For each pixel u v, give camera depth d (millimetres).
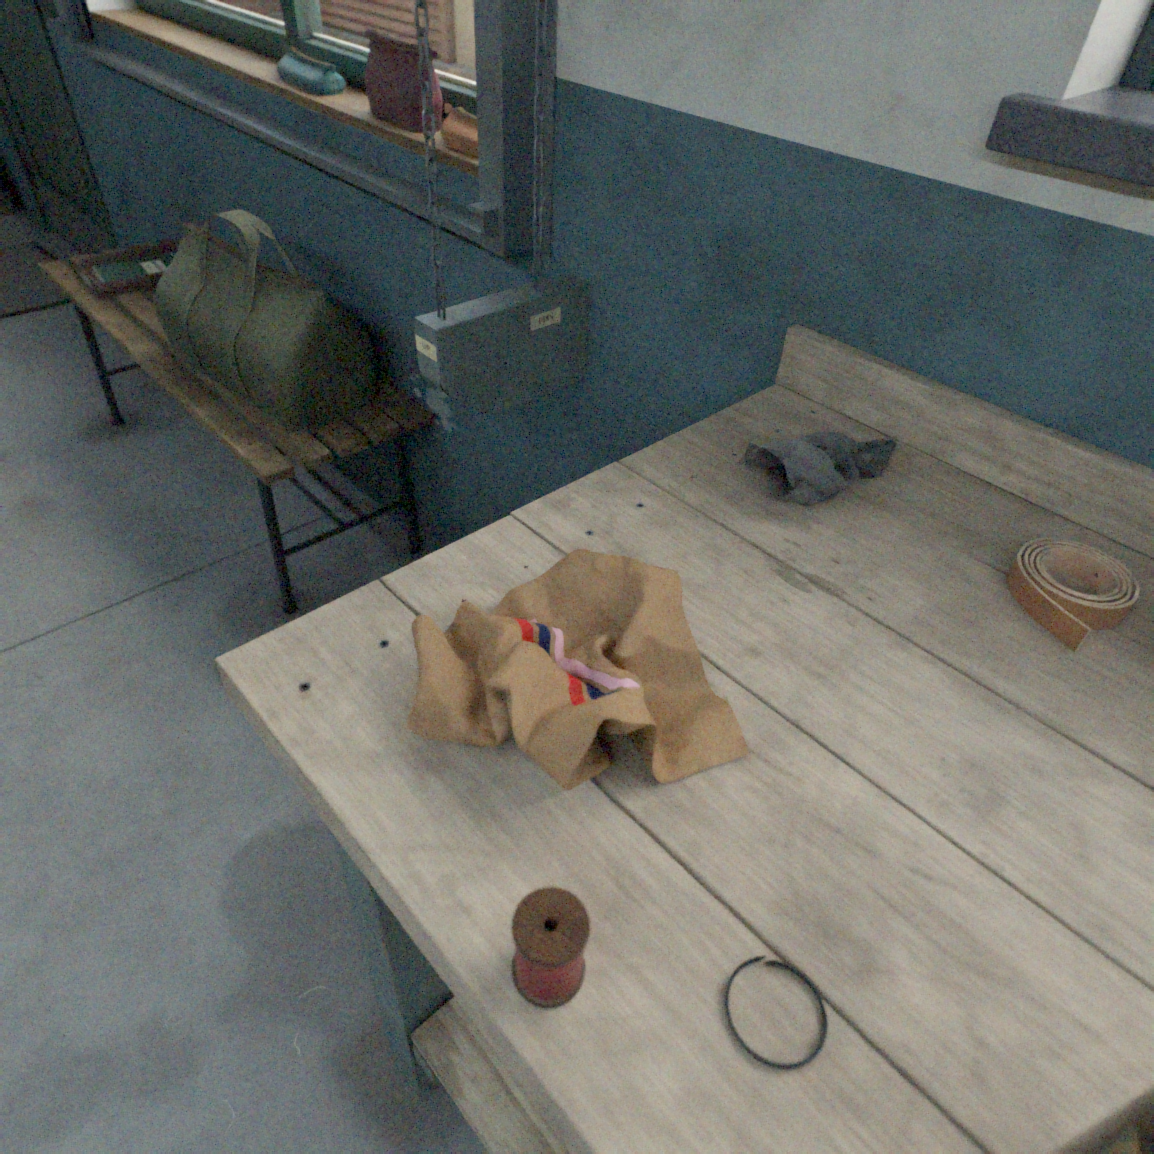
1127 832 552
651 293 1140
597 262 1193
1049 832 549
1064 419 807
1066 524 819
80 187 3048
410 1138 1126
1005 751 599
